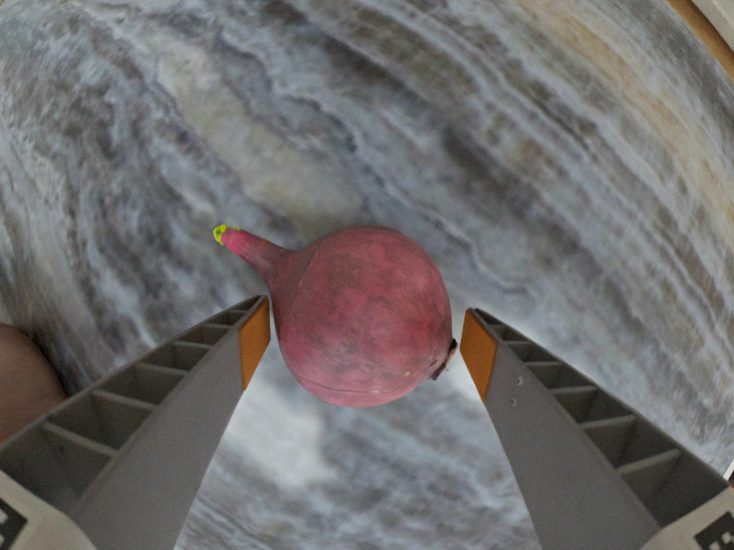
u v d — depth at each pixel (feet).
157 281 0.604
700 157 0.596
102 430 0.197
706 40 0.782
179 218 0.603
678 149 0.597
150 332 0.605
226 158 0.602
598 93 0.597
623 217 0.600
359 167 0.601
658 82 0.595
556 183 0.600
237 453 0.607
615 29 0.594
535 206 0.600
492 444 0.605
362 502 0.607
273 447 0.606
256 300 0.451
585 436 0.181
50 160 0.603
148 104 0.601
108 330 0.606
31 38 0.600
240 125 0.601
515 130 0.599
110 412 0.191
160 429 0.184
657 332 0.601
